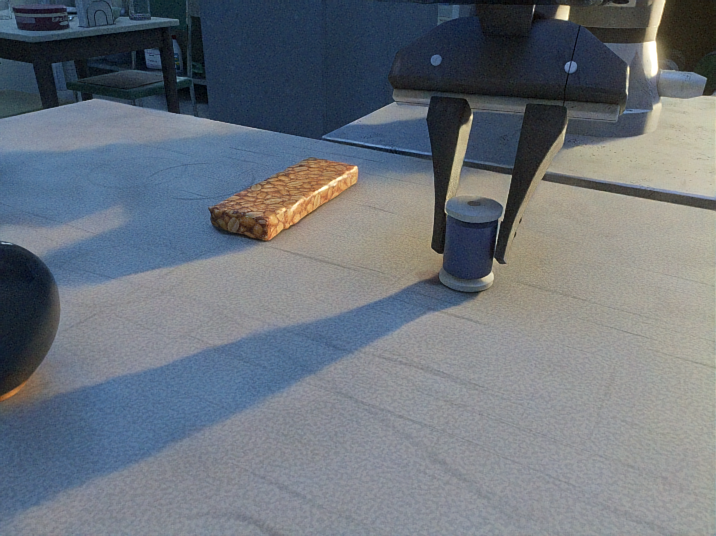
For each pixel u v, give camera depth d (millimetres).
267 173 476
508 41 310
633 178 484
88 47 2474
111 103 668
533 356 269
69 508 194
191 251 355
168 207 413
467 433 226
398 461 213
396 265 343
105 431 224
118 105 661
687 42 1577
